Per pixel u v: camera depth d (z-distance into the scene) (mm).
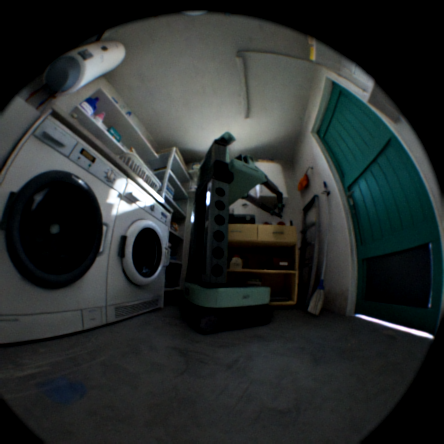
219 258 768
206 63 459
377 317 380
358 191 605
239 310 798
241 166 799
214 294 718
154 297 1056
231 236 1451
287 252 1565
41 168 209
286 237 1306
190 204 2118
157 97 904
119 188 640
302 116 882
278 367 350
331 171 844
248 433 112
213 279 746
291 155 1663
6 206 110
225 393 257
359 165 480
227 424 147
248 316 764
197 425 146
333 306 914
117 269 687
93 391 167
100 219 512
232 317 729
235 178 908
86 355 299
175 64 457
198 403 218
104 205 567
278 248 1596
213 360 436
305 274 1574
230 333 707
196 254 1096
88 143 383
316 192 1237
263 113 1056
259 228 1389
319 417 85
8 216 125
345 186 753
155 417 154
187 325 807
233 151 1883
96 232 504
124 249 702
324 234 1175
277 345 520
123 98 798
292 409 148
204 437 112
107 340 450
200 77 656
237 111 1114
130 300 783
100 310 555
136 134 1035
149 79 614
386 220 359
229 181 856
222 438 107
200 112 1187
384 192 320
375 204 443
